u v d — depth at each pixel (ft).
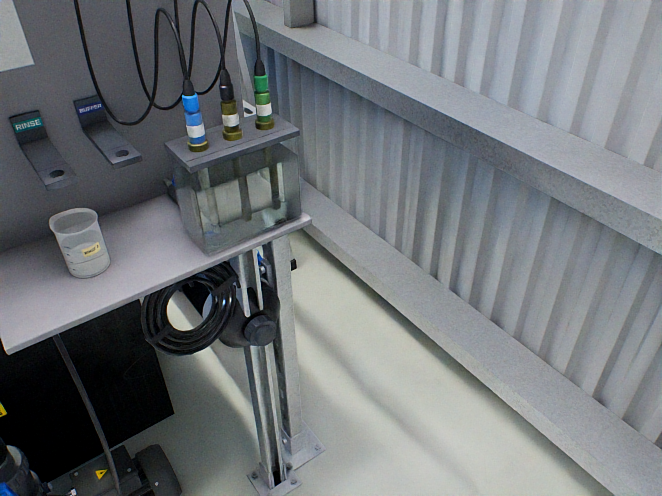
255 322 3.685
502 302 5.551
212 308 3.258
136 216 2.647
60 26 2.156
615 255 4.279
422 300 5.905
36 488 3.858
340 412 5.630
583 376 5.052
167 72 2.496
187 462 5.231
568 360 5.019
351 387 5.864
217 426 5.523
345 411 5.639
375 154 6.331
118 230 2.565
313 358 6.169
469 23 4.572
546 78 4.128
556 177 3.779
